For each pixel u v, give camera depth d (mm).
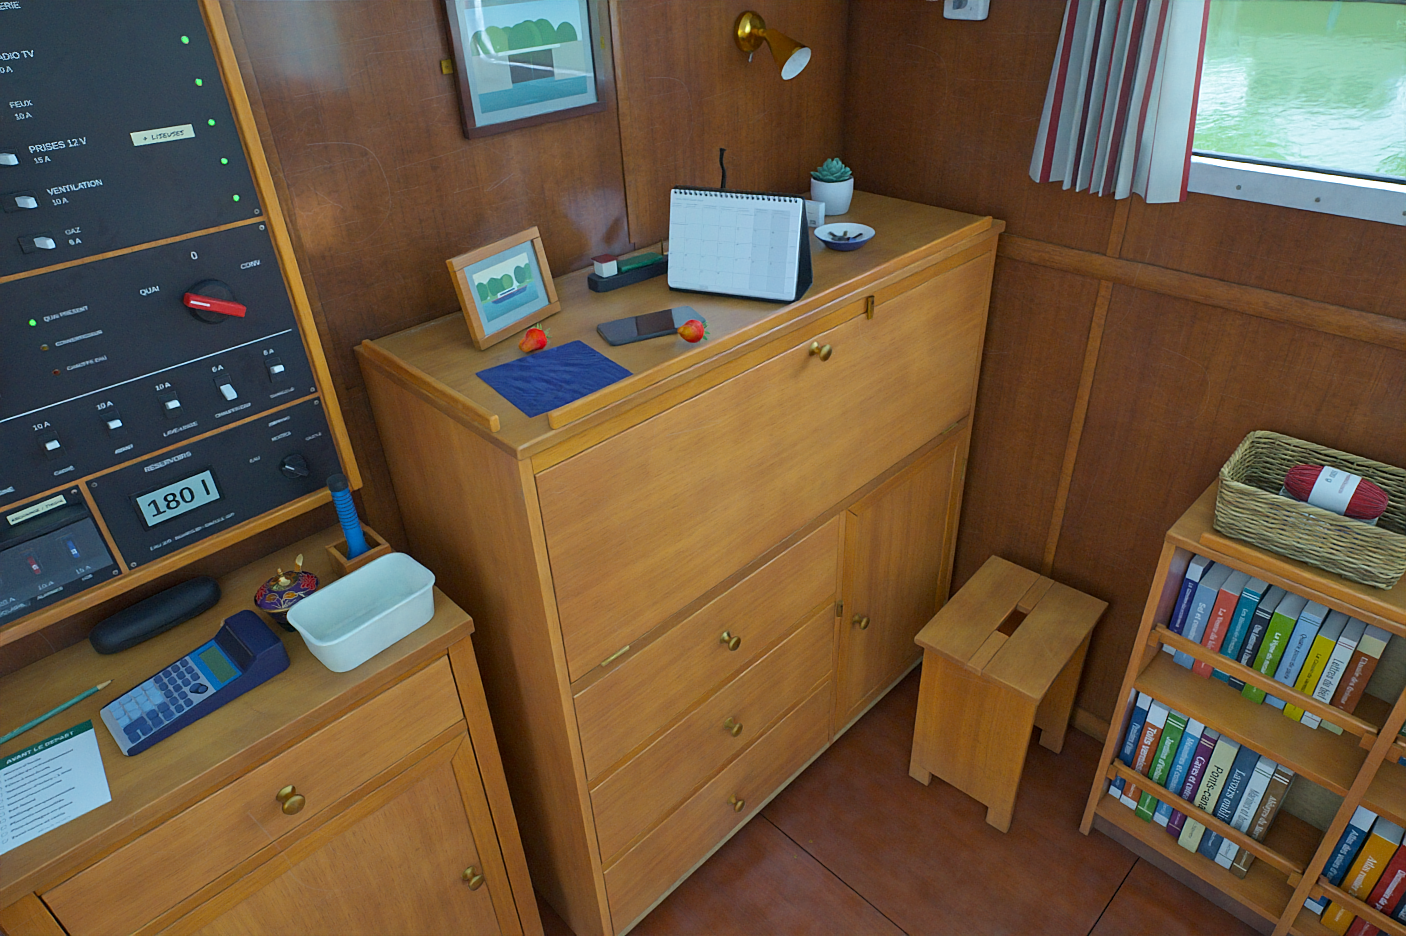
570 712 1292
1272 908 1620
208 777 992
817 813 1937
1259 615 1508
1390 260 1308
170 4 940
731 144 1691
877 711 2173
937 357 1693
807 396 1430
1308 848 1717
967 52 1643
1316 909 1606
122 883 986
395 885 1301
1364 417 1415
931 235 1617
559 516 1132
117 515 1085
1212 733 1602
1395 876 1451
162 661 1138
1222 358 1535
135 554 1117
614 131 1490
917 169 1817
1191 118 1399
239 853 1082
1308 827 1755
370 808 1207
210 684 1069
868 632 1928
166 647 1160
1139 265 1567
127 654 1152
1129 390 1680
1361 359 1386
